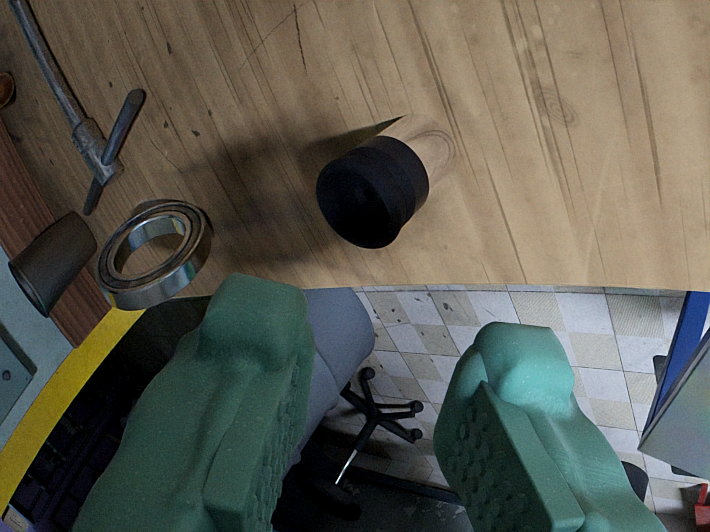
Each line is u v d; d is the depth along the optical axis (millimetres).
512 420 80
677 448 516
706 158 153
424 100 162
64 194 275
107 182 217
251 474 51
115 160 217
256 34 146
